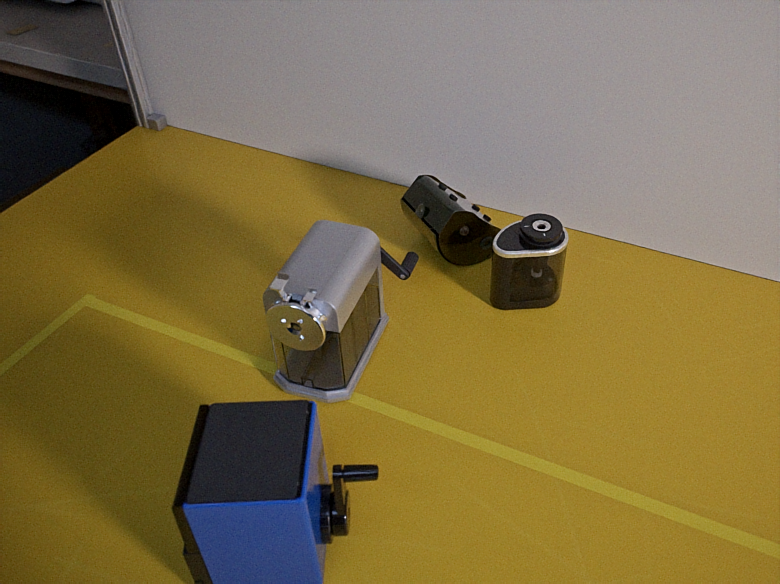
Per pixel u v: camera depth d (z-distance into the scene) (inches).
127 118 89.67
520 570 20.98
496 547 21.52
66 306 29.32
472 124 32.72
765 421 25.31
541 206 33.83
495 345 27.98
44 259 31.61
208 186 36.24
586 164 31.56
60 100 84.87
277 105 36.77
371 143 35.74
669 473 23.61
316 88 35.12
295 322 23.28
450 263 31.81
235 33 35.15
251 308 29.39
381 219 34.28
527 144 32.17
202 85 38.07
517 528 22.01
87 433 24.49
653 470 23.69
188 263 31.55
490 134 32.64
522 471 23.58
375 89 33.75
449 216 29.41
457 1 29.55
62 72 45.08
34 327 28.36
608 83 29.00
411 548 21.46
